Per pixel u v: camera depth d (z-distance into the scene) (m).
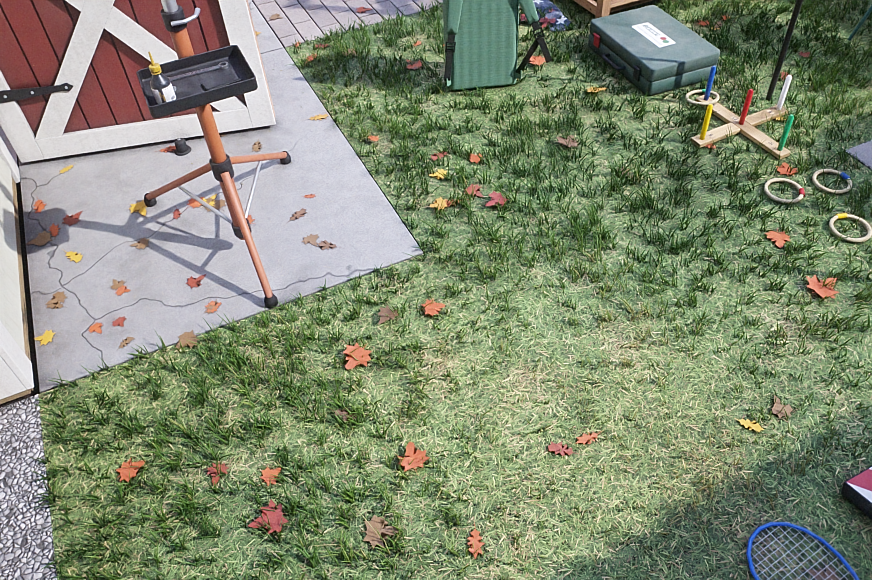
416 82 2.944
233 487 1.730
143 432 1.851
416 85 2.961
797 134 2.565
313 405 1.885
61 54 2.436
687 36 2.895
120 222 2.438
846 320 1.994
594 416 1.819
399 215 2.397
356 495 1.701
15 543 1.652
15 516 1.699
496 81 2.885
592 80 2.924
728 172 2.472
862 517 1.598
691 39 2.877
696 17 3.261
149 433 1.848
